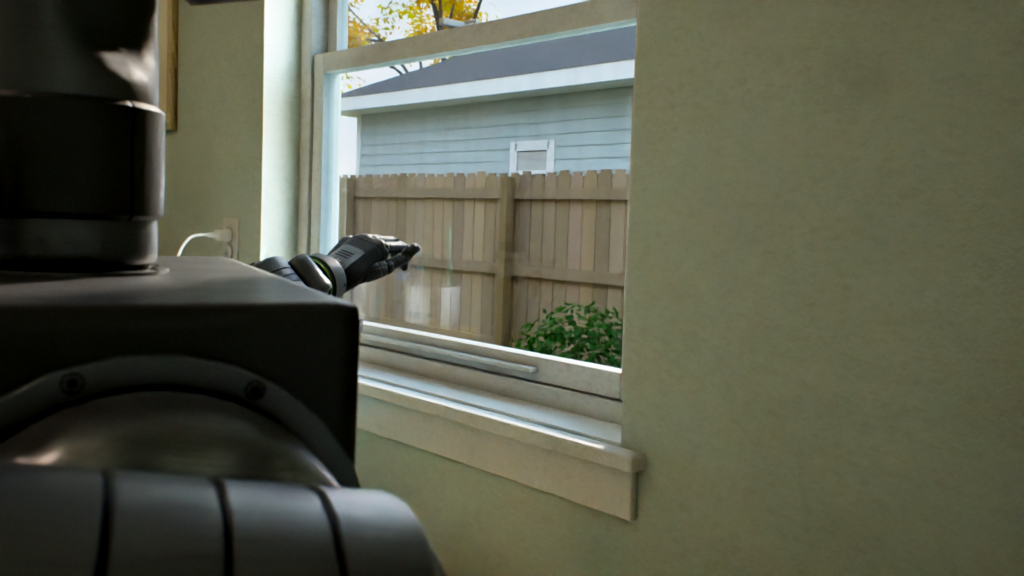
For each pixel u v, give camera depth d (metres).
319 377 0.259
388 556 0.167
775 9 1.047
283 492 0.178
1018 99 0.865
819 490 1.009
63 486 0.158
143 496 0.162
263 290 0.293
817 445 1.010
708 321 1.111
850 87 0.982
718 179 1.100
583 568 1.262
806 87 1.018
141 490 0.164
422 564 0.168
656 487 1.170
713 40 1.106
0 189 0.319
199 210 2.137
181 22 2.199
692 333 1.128
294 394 0.257
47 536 0.144
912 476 0.937
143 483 0.167
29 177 0.318
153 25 0.357
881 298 0.958
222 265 0.418
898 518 0.947
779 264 1.042
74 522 0.149
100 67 0.328
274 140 1.937
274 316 0.254
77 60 0.323
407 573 0.165
